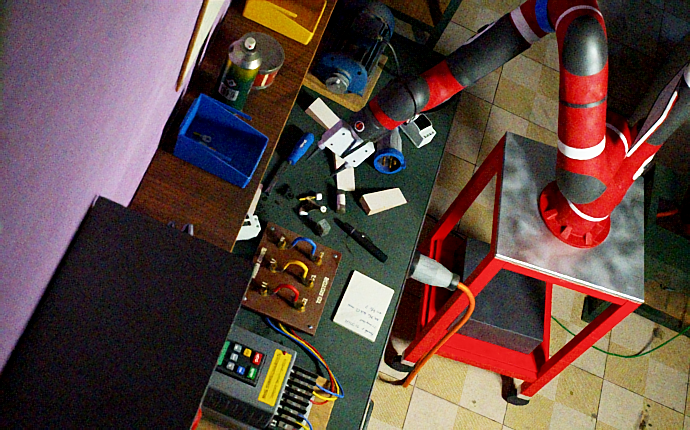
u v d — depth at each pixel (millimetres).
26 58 721
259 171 2153
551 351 3744
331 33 2901
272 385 2285
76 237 1417
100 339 1357
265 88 2260
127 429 1312
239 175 2087
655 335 3920
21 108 772
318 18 2345
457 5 4006
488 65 2607
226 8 2307
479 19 4438
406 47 3115
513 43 2567
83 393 1317
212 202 2084
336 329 2592
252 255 2619
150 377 1354
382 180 2853
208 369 1383
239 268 1469
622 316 3060
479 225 3916
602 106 2503
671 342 3928
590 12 2408
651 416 3742
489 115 4195
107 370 1341
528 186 3058
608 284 2975
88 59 950
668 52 4705
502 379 3627
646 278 3619
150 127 1789
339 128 2606
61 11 763
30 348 1324
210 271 1453
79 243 1413
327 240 2707
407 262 2750
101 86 1089
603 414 3684
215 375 2257
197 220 2054
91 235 1424
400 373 3517
